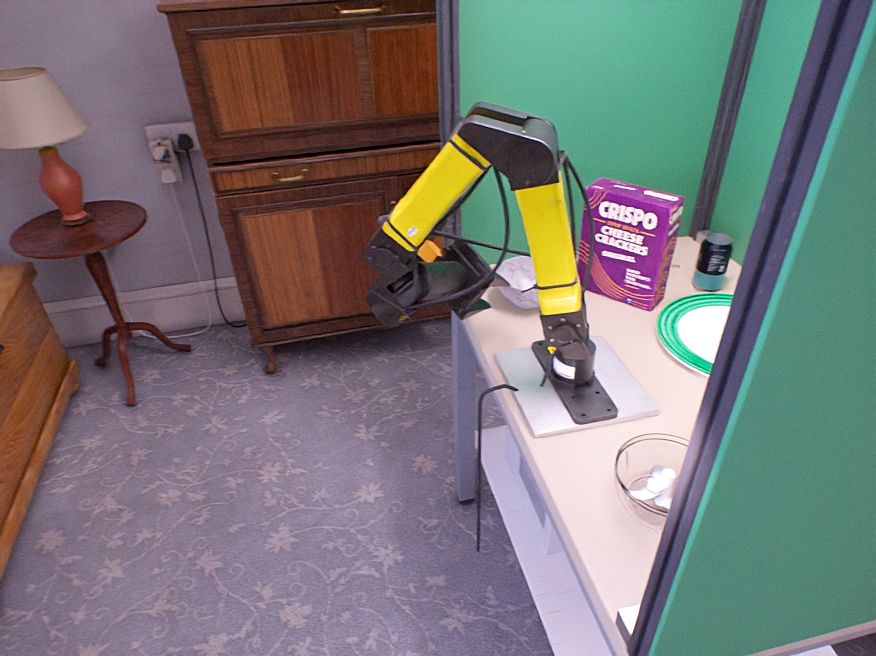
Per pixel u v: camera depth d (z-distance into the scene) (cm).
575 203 126.9
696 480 45.2
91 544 160.2
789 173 32.3
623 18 107.6
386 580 149.4
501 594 145.6
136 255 220.5
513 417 93.2
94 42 180.9
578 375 93.1
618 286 115.1
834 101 28.4
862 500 49.6
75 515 167.9
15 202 200.7
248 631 139.9
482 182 119.4
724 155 125.0
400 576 150.1
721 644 59.8
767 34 109.9
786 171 32.2
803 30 102.1
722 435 41.3
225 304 237.8
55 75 183.3
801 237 31.8
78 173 180.3
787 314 34.9
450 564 152.4
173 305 232.7
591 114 116.5
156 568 153.9
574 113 115.6
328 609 143.7
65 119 165.8
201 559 155.6
